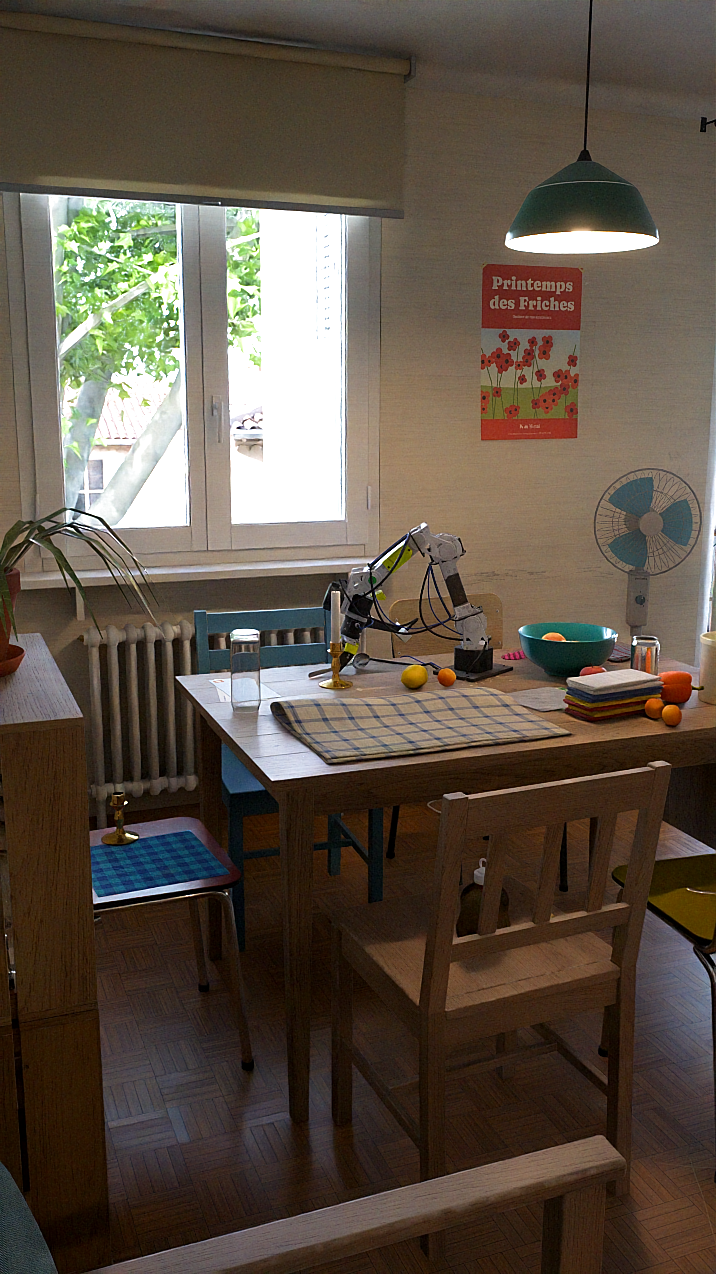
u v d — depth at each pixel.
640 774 1.826
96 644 3.501
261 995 2.738
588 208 2.358
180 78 3.293
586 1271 1.327
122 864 2.398
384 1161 2.139
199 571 3.535
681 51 3.469
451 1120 2.262
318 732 2.298
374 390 3.795
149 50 3.249
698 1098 2.337
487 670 2.834
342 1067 2.220
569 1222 1.302
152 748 3.633
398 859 3.558
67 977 1.299
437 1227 1.217
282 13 3.144
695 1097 2.340
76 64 3.186
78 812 1.265
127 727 3.712
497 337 3.920
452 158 3.734
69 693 1.345
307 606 3.860
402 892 3.318
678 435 4.275
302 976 2.186
